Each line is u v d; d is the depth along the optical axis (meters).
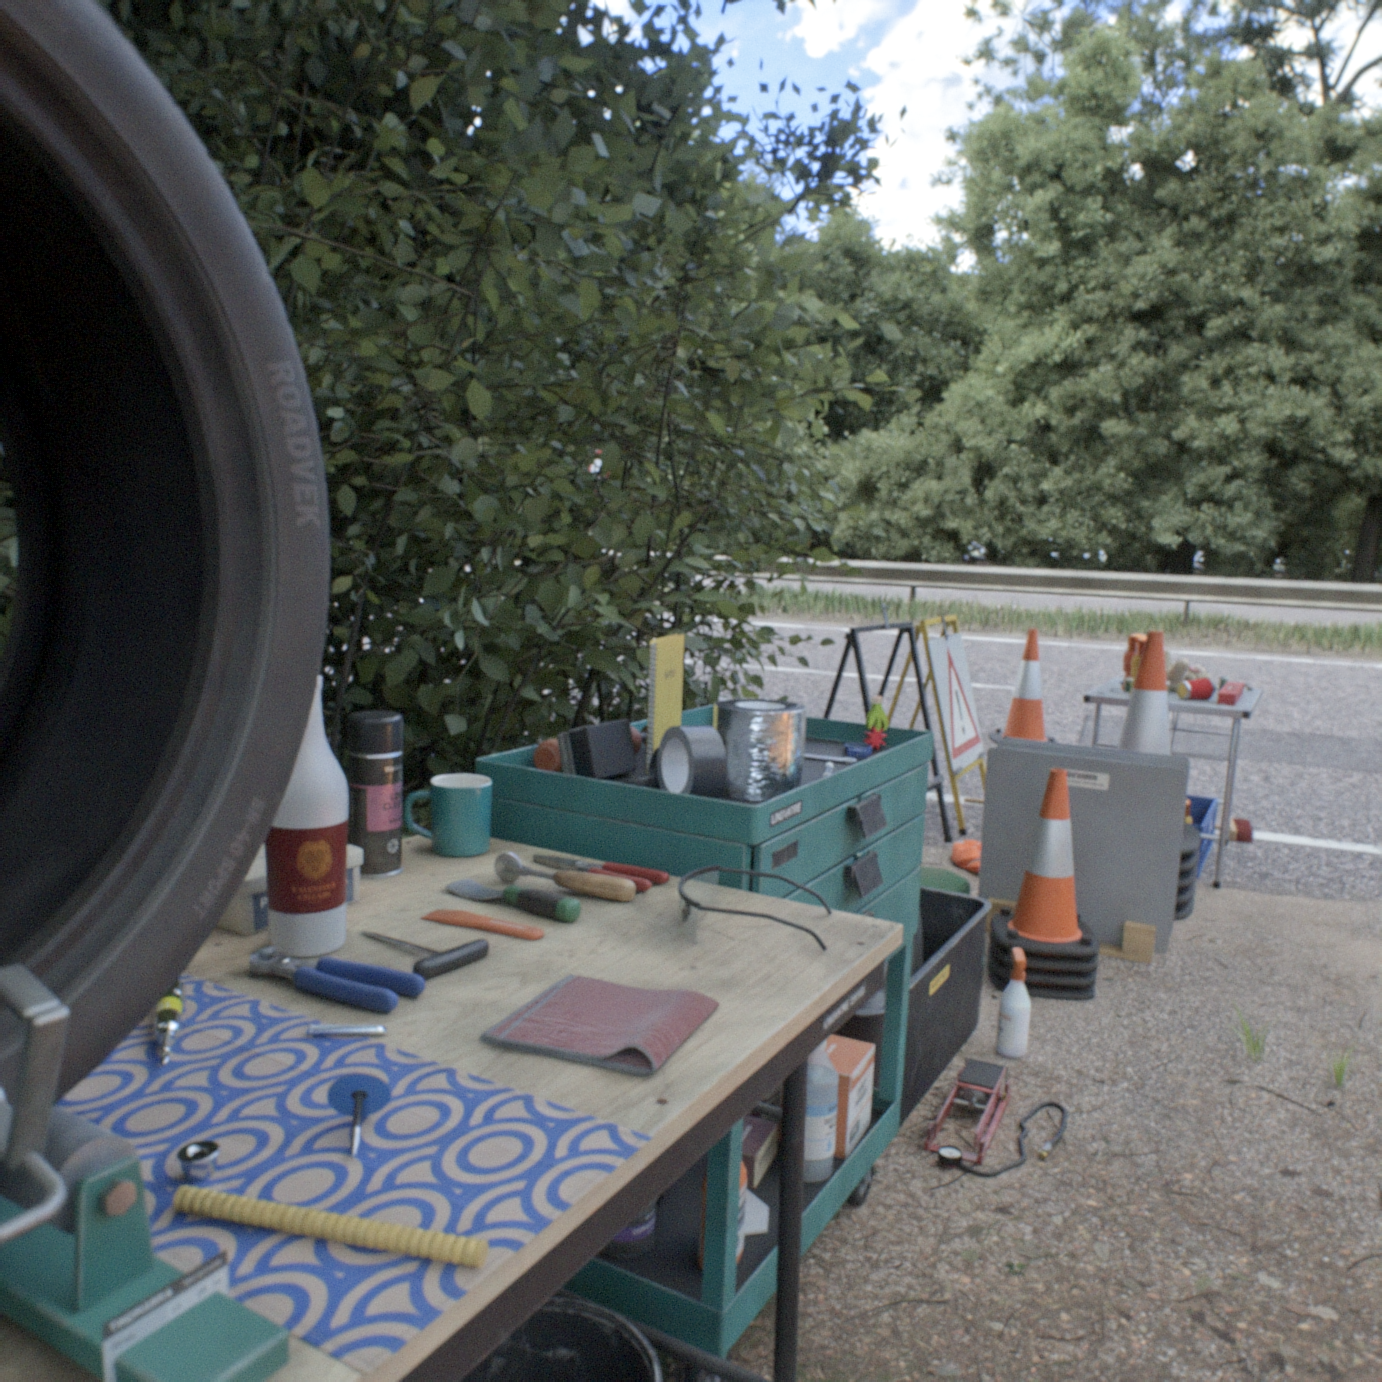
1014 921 3.259
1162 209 27.421
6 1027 0.551
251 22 3.541
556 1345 1.431
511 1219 0.699
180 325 0.599
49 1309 0.559
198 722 0.637
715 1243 1.498
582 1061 0.909
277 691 0.658
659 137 5.990
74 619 0.798
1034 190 27.624
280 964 1.051
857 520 4.871
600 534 2.596
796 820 1.507
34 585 0.742
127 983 0.590
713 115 6.412
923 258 45.303
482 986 1.058
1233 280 26.130
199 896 0.623
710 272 7.003
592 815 1.522
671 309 4.027
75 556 0.794
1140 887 3.468
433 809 1.472
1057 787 3.172
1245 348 26.856
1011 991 2.755
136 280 0.582
